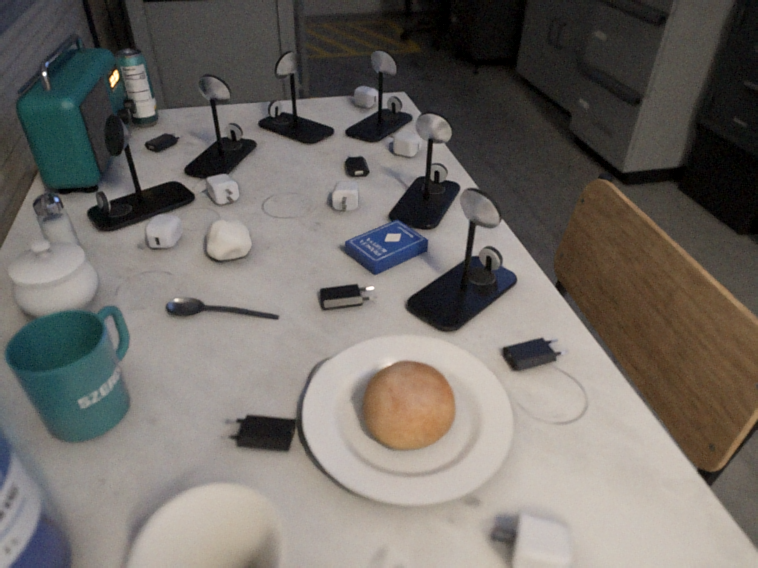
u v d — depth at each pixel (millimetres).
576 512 480
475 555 450
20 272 613
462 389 574
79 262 634
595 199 841
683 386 680
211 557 403
